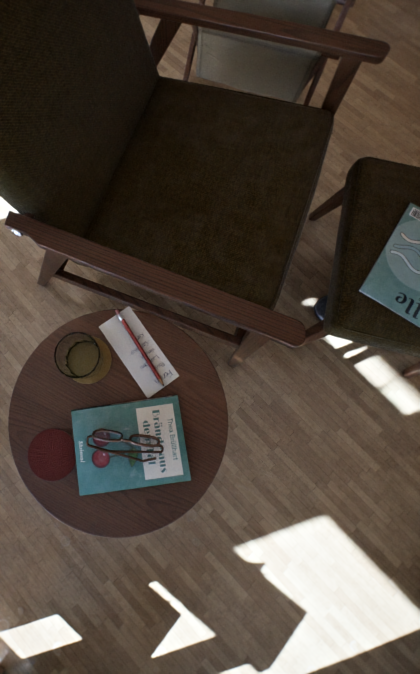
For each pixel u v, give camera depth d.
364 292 0.919
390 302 0.911
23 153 0.712
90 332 0.772
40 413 0.737
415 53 1.530
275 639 1.061
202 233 0.906
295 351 1.258
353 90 1.497
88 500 0.695
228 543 1.128
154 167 0.976
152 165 0.978
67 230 0.895
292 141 0.939
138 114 1.014
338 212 1.371
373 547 1.107
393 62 1.523
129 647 1.071
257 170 0.933
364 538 1.114
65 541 1.147
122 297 1.016
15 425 0.733
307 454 1.179
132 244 0.924
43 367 0.759
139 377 0.744
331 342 1.260
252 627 1.071
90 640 1.080
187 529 1.142
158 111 1.020
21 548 1.147
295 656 1.048
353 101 1.484
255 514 1.144
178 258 0.896
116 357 0.757
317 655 1.046
